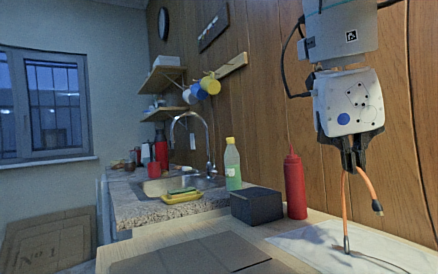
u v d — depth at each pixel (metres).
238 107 1.164
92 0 2.780
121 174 1.841
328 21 0.365
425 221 0.526
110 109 2.791
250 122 1.078
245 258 0.489
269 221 0.693
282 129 0.890
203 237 0.607
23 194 2.440
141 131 2.917
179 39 1.917
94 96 2.731
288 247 0.535
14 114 2.479
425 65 0.507
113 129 2.791
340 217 0.695
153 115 2.007
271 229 0.642
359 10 0.353
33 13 2.570
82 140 2.673
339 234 0.582
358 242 0.538
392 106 0.557
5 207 2.396
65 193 2.567
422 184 0.524
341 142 0.421
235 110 1.192
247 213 0.683
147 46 3.010
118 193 1.130
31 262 2.354
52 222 2.472
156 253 0.544
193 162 1.797
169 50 2.195
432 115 0.500
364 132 0.418
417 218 0.536
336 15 0.358
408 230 0.552
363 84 0.394
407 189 0.544
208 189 1.034
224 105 1.295
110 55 2.827
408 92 0.530
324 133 0.423
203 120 1.319
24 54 2.526
